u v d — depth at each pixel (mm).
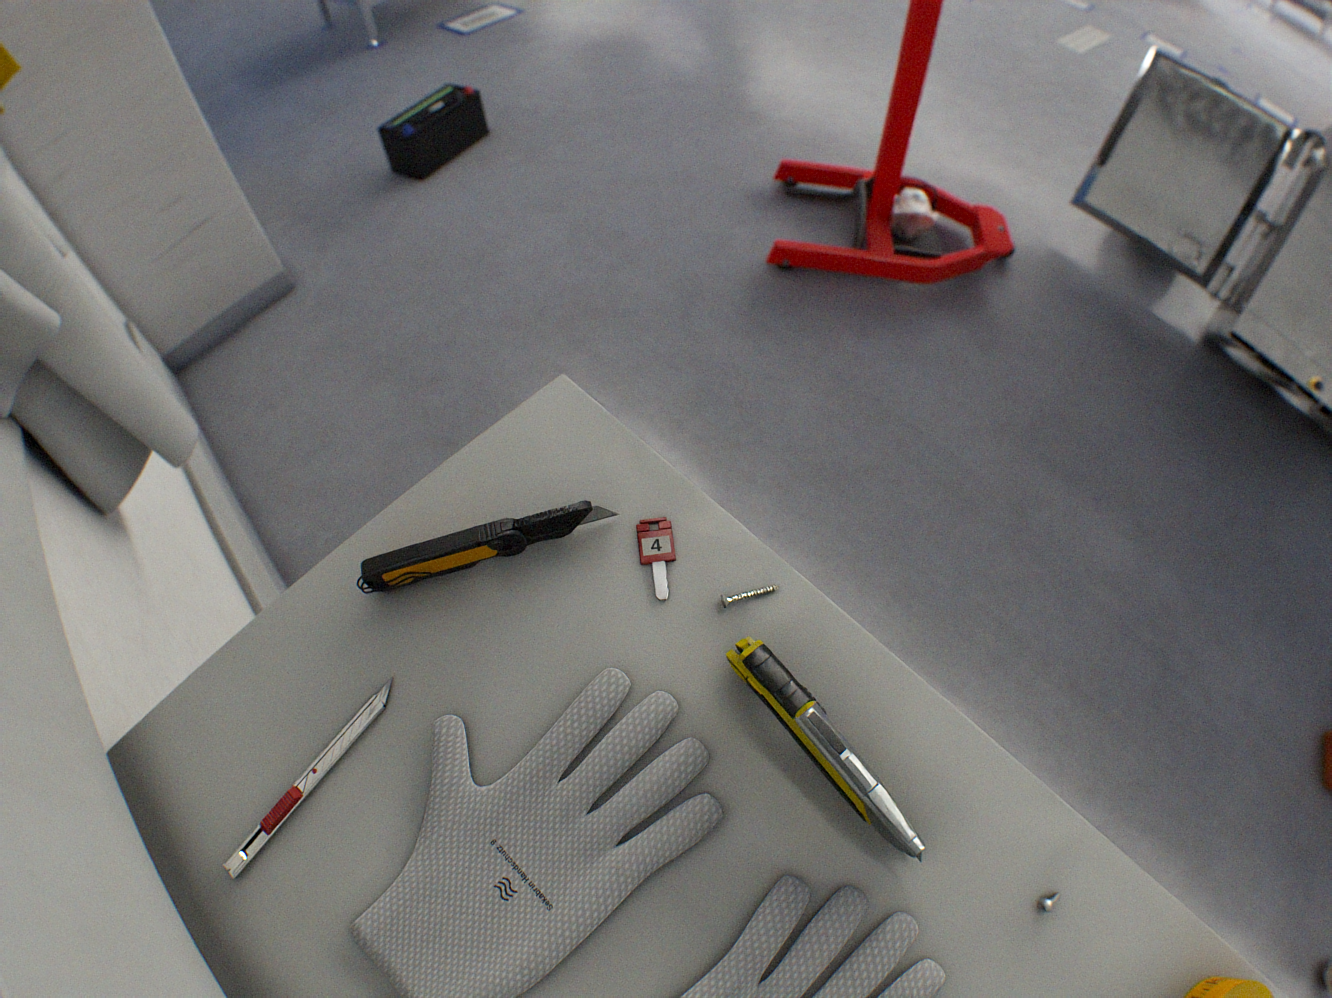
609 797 346
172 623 609
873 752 357
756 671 350
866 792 316
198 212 1373
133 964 216
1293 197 1250
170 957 244
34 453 504
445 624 398
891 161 1556
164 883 304
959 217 1803
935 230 1774
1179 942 284
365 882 317
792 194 1883
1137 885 305
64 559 456
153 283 1385
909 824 313
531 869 322
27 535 383
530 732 365
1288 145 1326
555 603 405
